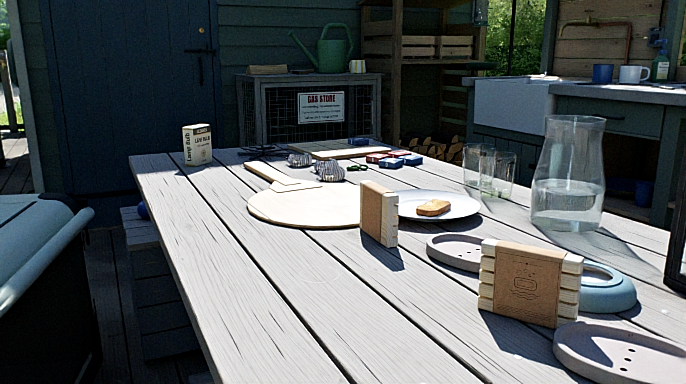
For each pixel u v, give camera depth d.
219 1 3.202
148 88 3.144
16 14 2.770
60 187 3.068
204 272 0.758
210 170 1.400
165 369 1.807
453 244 0.841
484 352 0.556
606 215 1.014
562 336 0.556
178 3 3.107
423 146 3.605
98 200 3.171
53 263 1.477
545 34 3.039
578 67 2.921
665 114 1.935
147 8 3.045
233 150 1.679
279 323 0.616
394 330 0.600
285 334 0.592
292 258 0.808
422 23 3.820
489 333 0.594
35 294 1.349
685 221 0.678
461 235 0.858
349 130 3.700
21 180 4.437
